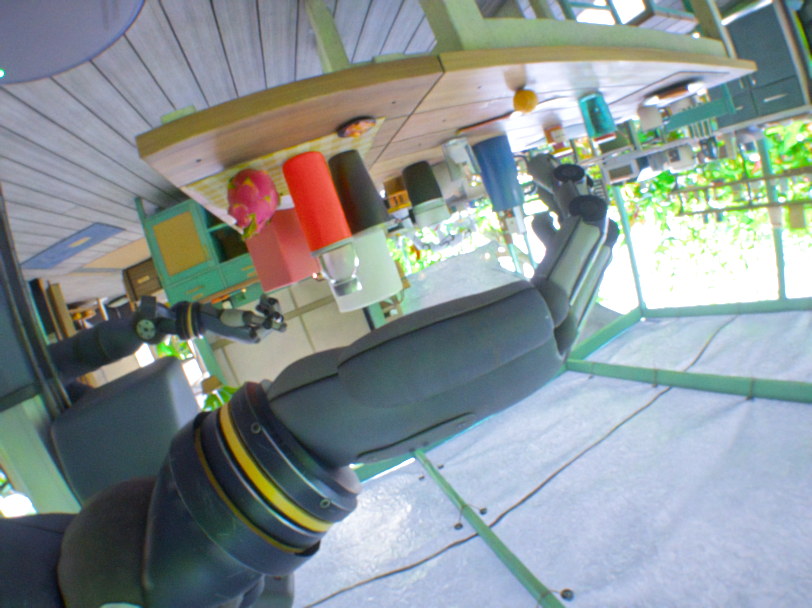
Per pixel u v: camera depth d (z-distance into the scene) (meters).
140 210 2.014
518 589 1.339
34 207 1.323
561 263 0.098
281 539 0.088
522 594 1.299
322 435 0.095
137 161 1.548
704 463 1.418
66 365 0.425
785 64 1.310
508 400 0.110
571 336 0.107
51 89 0.747
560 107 0.735
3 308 0.284
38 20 0.360
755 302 2.553
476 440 3.046
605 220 0.102
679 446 1.625
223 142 0.350
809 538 0.694
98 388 0.425
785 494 0.909
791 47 1.232
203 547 0.077
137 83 0.988
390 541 2.056
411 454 3.229
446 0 0.415
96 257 2.726
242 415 0.097
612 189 3.842
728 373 2.038
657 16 0.833
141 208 2.015
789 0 1.143
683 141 2.255
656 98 0.826
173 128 0.297
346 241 0.527
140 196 2.021
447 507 2.274
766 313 2.454
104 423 0.308
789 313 2.164
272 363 2.999
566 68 0.464
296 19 1.064
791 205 1.840
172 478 0.086
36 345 0.347
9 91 0.633
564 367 3.720
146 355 6.187
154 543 0.072
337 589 1.671
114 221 2.164
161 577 0.069
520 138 1.039
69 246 2.079
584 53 0.444
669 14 0.846
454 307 0.096
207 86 1.245
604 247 0.120
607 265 0.122
